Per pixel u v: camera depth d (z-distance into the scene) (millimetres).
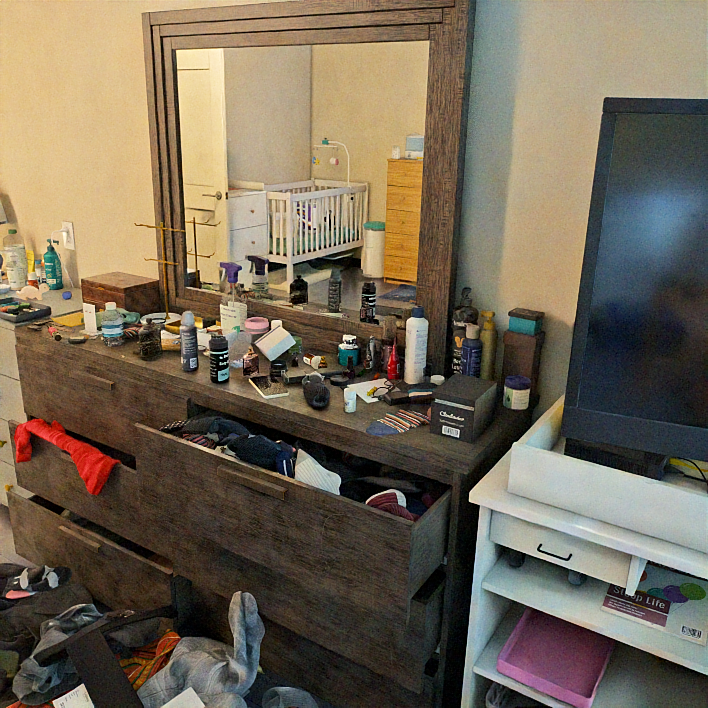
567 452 1613
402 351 2096
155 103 2371
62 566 2323
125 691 1766
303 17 1984
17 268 2881
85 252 2905
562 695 1544
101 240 2829
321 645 1905
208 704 1764
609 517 1386
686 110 1195
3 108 2954
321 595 1751
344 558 1533
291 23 2010
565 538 1445
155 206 2496
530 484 1463
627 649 1709
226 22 2132
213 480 1705
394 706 1813
